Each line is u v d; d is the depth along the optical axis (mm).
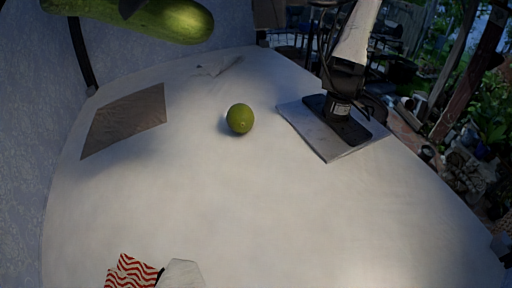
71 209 196
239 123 356
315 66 2237
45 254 108
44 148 192
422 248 264
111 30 409
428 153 1637
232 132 398
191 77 567
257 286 210
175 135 372
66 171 242
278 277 222
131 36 489
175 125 394
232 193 300
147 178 289
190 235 240
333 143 396
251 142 384
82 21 283
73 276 123
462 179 1368
